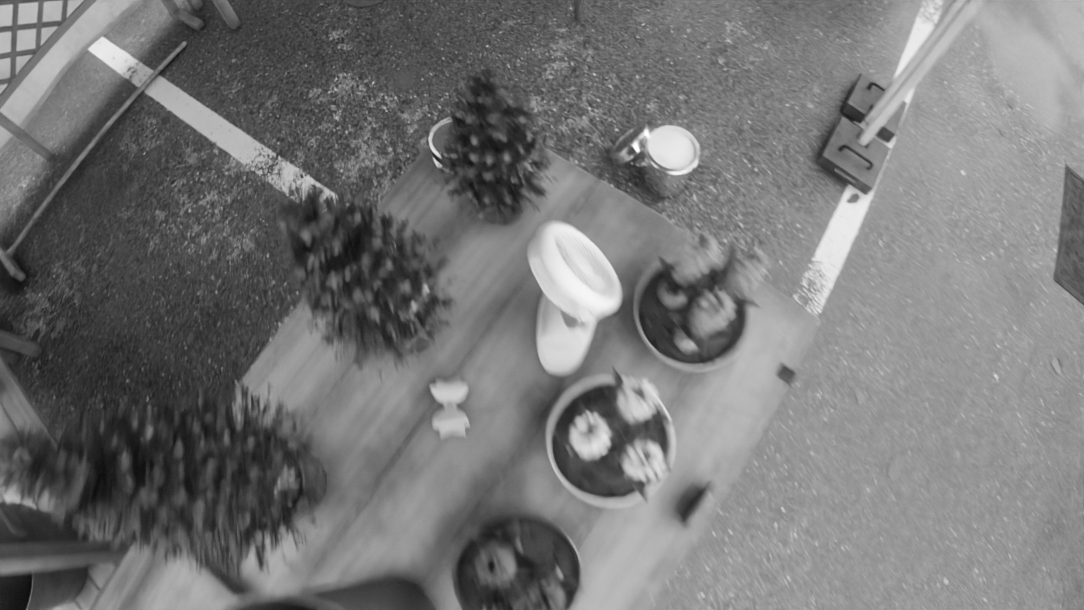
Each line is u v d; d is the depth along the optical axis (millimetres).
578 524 798
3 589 1029
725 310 641
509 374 865
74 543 989
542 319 865
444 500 813
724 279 723
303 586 777
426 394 859
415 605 685
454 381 862
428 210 948
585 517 801
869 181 1711
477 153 724
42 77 1765
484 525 739
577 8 1927
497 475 822
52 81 1822
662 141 1641
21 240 1774
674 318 702
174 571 774
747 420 834
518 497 812
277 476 567
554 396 854
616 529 795
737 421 834
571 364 848
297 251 544
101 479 431
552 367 848
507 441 836
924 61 1321
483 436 839
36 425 1290
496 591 662
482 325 888
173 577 771
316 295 629
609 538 791
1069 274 1655
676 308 812
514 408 850
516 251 922
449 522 803
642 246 920
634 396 604
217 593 765
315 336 890
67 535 1138
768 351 864
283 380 870
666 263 754
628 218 935
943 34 1209
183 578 771
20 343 1559
